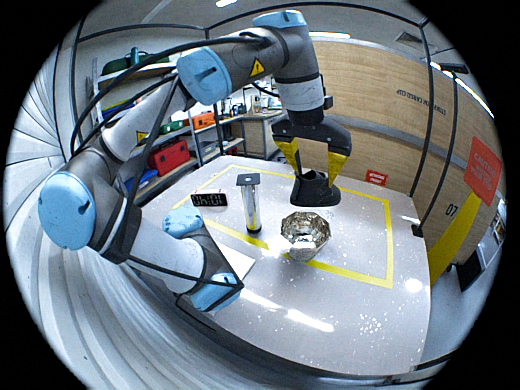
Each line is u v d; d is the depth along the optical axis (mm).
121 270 575
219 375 199
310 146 1018
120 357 61
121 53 757
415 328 176
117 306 184
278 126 265
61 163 381
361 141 821
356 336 242
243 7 811
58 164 300
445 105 290
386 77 459
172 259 181
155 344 170
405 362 105
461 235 294
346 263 424
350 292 347
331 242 498
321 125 212
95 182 106
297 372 582
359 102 648
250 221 531
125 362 59
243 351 751
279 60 121
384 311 268
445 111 312
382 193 678
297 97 177
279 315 333
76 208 75
